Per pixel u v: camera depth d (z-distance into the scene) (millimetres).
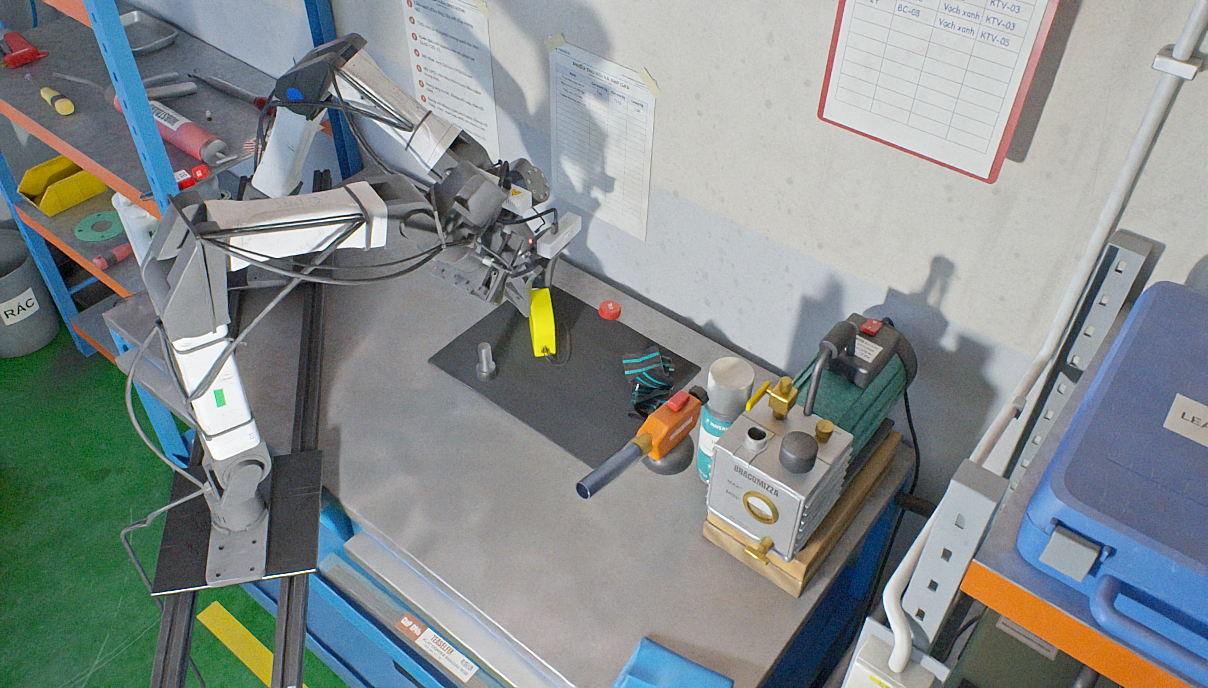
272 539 1240
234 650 2074
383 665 1875
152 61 2124
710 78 1333
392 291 1656
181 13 2204
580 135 1561
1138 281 1100
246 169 2420
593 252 1705
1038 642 1139
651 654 1153
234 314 1560
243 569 1196
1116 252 1092
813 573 1246
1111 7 968
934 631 935
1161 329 944
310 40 1925
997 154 1067
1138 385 887
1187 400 873
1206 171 992
